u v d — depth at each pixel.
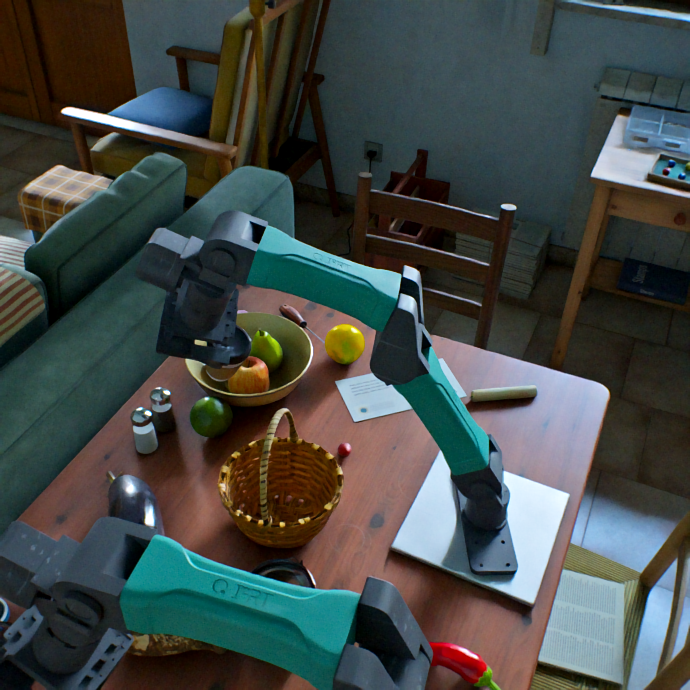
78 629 0.657
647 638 1.919
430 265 1.892
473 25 2.695
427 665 0.659
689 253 2.736
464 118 2.910
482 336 1.904
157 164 1.854
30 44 3.653
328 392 1.468
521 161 2.919
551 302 2.922
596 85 2.567
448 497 1.276
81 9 3.448
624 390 2.574
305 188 3.390
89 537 0.660
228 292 1.003
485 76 2.784
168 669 1.062
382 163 3.170
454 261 1.855
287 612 0.608
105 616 0.643
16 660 0.732
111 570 0.635
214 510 1.261
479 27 2.691
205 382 1.447
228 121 2.535
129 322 1.553
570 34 2.584
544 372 1.521
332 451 1.359
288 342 1.515
